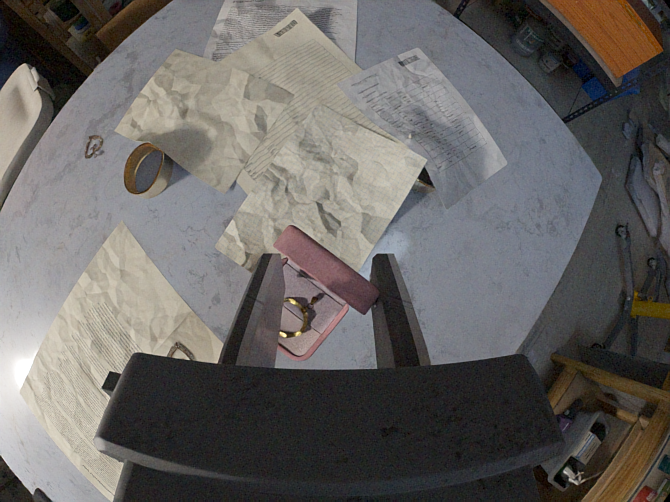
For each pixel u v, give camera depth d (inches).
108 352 10.59
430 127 11.75
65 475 9.58
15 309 9.99
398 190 11.32
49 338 10.21
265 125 11.58
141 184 11.10
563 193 12.85
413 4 12.67
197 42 11.57
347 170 11.70
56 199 10.61
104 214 10.88
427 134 11.34
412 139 10.94
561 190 12.84
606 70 28.42
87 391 10.31
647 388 21.51
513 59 44.54
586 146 48.88
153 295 10.95
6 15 12.05
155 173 11.18
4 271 9.98
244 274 11.34
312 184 11.66
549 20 29.61
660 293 50.70
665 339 50.84
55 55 25.44
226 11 11.74
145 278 10.95
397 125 11.58
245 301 3.28
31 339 10.05
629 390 25.05
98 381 10.43
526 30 38.69
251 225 11.40
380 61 12.25
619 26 20.71
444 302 11.95
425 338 11.82
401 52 12.38
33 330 10.11
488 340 12.06
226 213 11.38
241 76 11.57
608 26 22.49
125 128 11.08
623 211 49.43
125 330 10.74
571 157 13.06
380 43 12.31
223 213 11.37
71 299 10.50
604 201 48.63
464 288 12.05
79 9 20.15
